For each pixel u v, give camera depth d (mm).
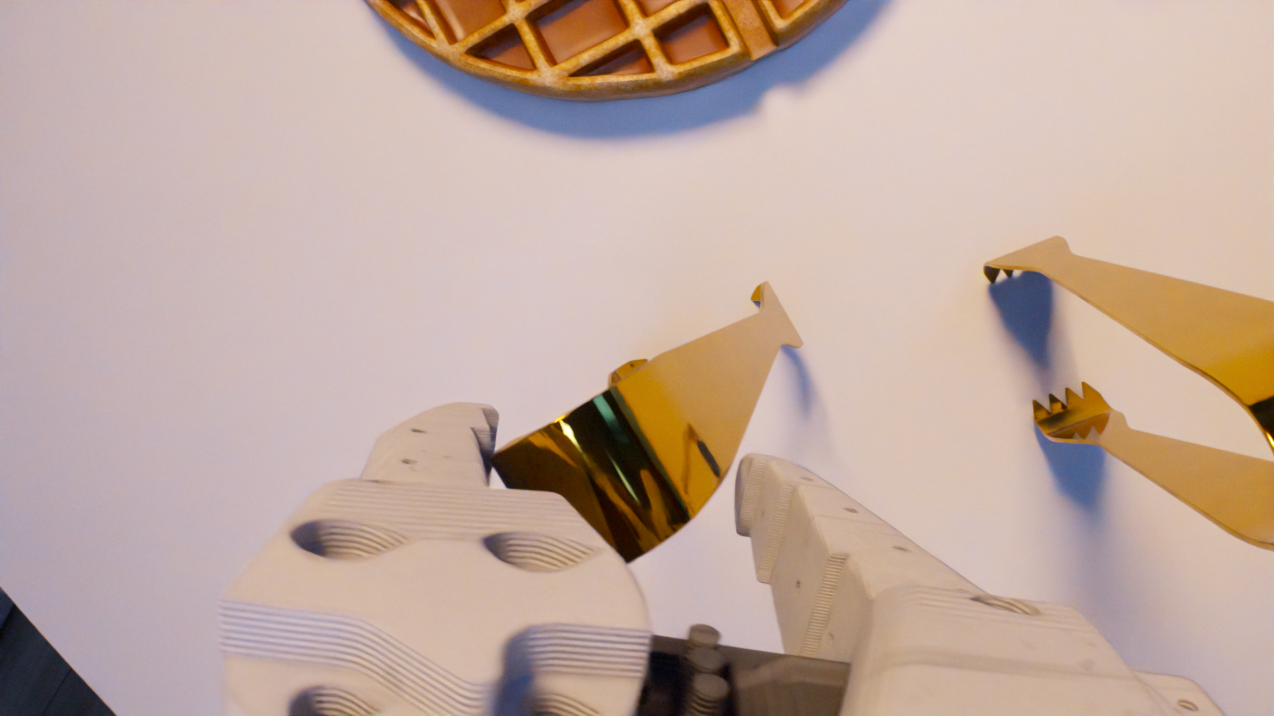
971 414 221
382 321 249
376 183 244
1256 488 110
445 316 245
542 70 213
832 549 87
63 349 274
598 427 96
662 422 103
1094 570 219
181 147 255
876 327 222
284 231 251
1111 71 203
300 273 252
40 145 266
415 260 244
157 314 264
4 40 264
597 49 209
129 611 283
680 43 211
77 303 270
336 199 247
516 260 239
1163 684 57
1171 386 210
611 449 96
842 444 228
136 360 268
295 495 262
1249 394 86
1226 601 213
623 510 95
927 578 83
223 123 251
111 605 285
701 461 106
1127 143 204
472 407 113
